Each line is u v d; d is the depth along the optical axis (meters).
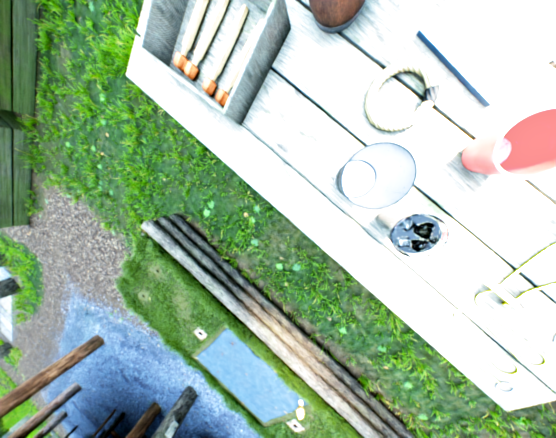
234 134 0.493
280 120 0.446
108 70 1.416
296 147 0.452
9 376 5.734
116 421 3.257
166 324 1.482
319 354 1.401
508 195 0.353
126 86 1.403
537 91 0.306
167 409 2.761
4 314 4.062
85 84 1.526
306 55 0.393
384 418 1.359
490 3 0.287
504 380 0.448
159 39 0.434
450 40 0.312
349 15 0.323
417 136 0.372
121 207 1.813
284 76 0.419
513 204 0.354
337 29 0.354
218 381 1.498
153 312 1.496
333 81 0.391
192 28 0.425
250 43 0.396
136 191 1.683
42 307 3.225
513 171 0.305
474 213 0.377
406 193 0.242
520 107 0.317
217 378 1.491
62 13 1.405
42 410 3.330
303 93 0.421
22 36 1.485
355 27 0.356
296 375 1.213
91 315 2.711
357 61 0.369
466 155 0.341
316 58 0.389
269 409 1.382
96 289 2.425
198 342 1.416
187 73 0.450
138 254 1.326
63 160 1.898
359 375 1.458
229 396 1.468
